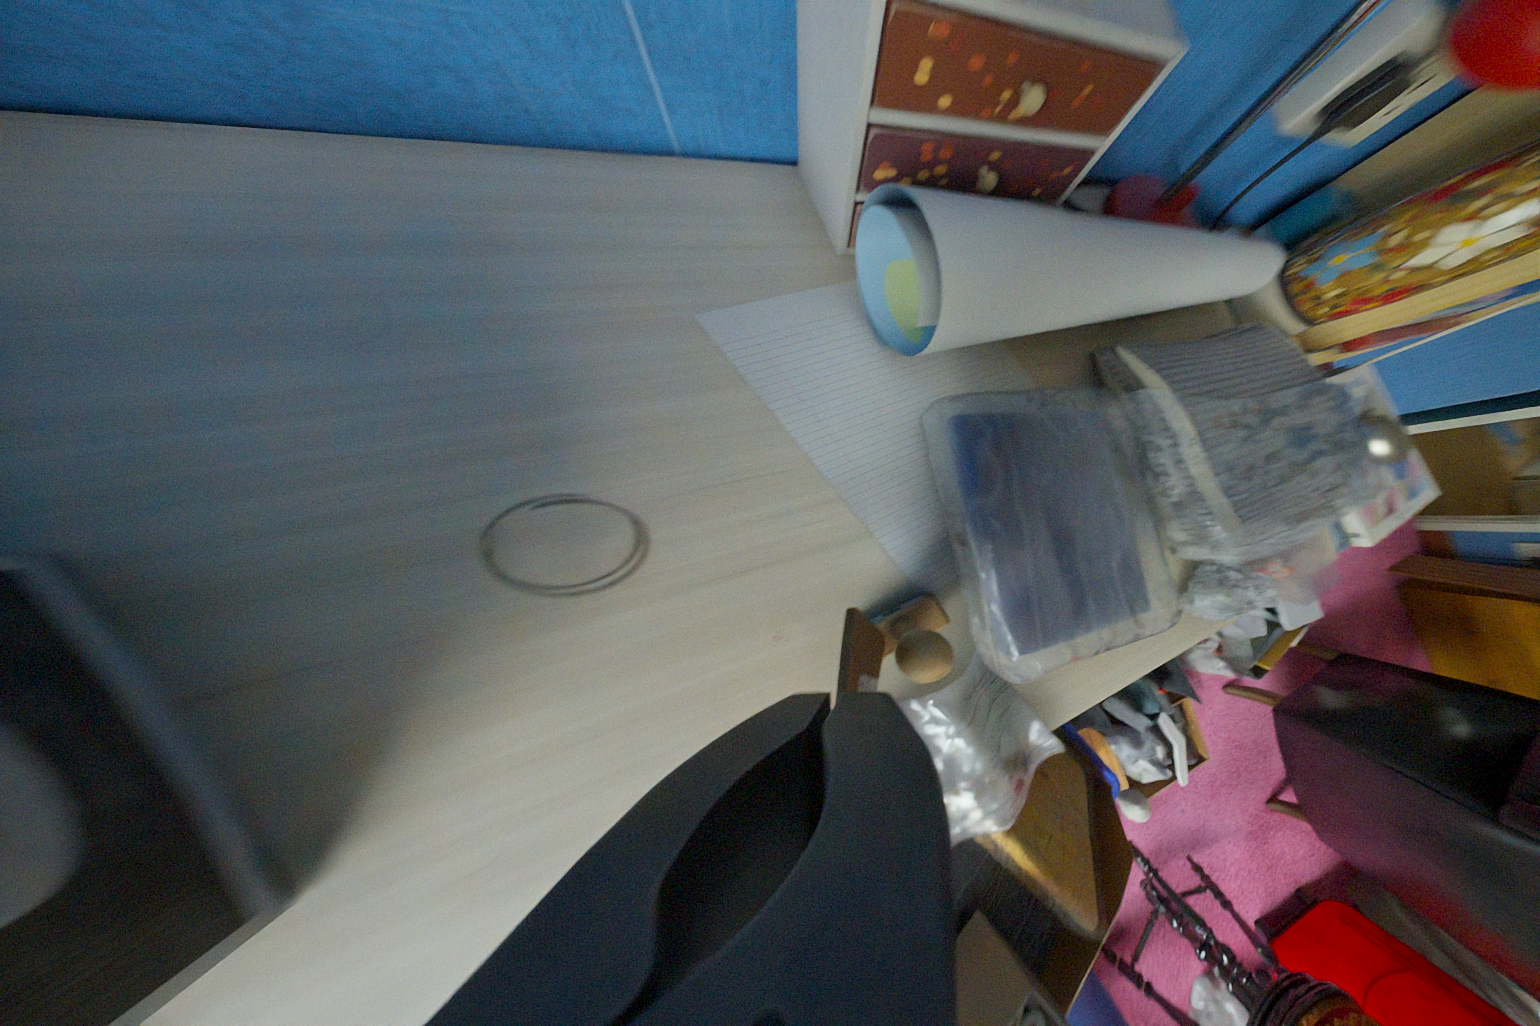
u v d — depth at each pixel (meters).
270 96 0.176
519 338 0.200
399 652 0.171
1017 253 0.193
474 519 0.185
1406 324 0.596
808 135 0.230
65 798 0.121
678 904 0.061
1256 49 0.282
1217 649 0.896
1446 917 0.892
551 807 0.181
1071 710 0.284
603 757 0.190
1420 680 1.147
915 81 0.167
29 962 0.106
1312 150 0.421
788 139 0.258
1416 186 0.425
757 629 0.220
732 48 0.202
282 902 0.148
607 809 0.188
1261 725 1.374
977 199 0.188
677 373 0.224
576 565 0.196
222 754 0.151
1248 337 0.330
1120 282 0.247
